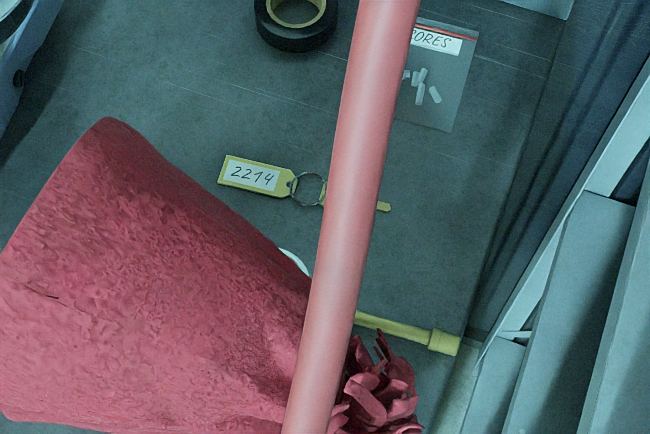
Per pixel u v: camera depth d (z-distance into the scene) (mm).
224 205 502
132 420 472
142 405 463
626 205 915
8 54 605
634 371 498
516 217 1075
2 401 472
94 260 437
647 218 536
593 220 908
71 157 444
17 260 426
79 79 666
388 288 602
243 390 463
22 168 636
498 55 677
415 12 259
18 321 434
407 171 637
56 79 666
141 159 470
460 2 696
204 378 455
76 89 663
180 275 449
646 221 535
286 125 651
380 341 526
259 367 467
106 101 659
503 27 687
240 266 466
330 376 326
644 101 767
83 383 450
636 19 719
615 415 488
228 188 631
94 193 441
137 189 456
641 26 725
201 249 459
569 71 806
